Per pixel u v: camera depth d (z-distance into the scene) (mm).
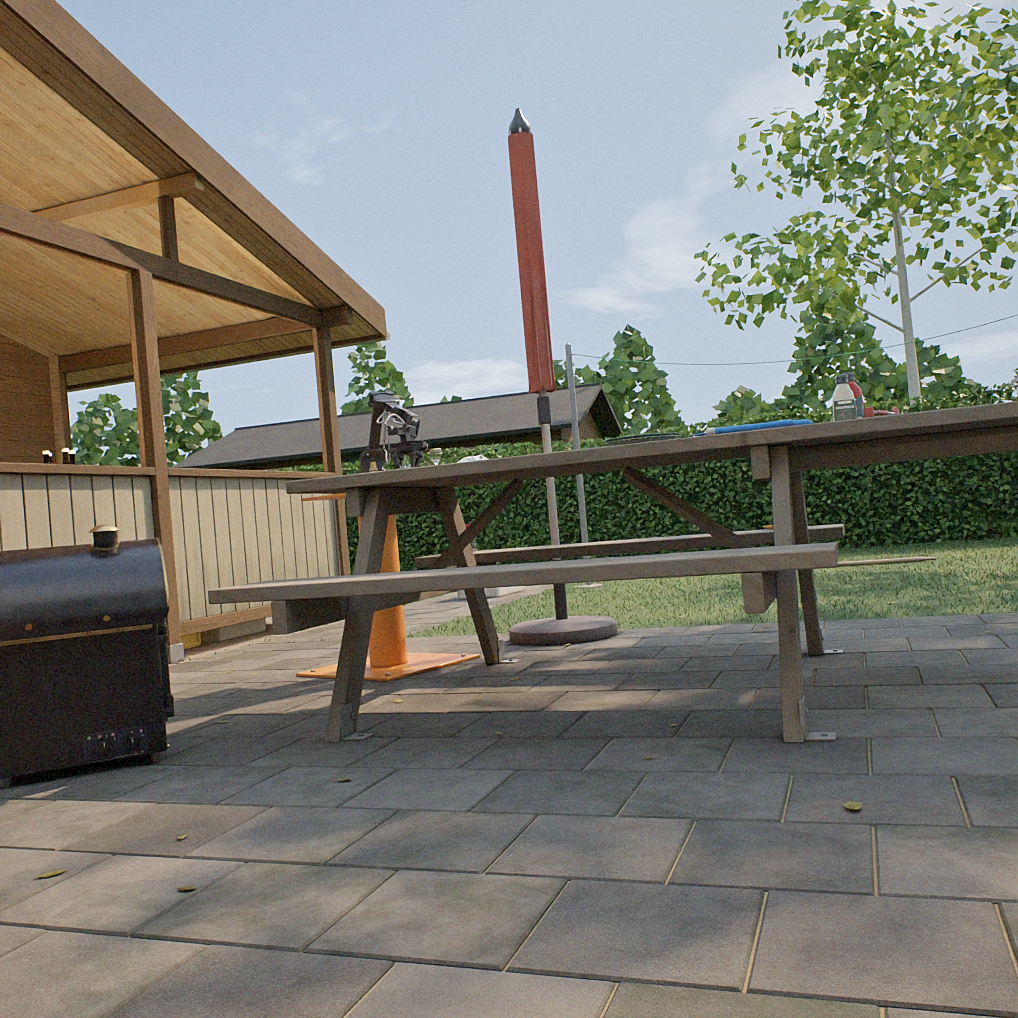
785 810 1734
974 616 3929
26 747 2393
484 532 10638
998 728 2154
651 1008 1078
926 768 1894
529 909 1378
